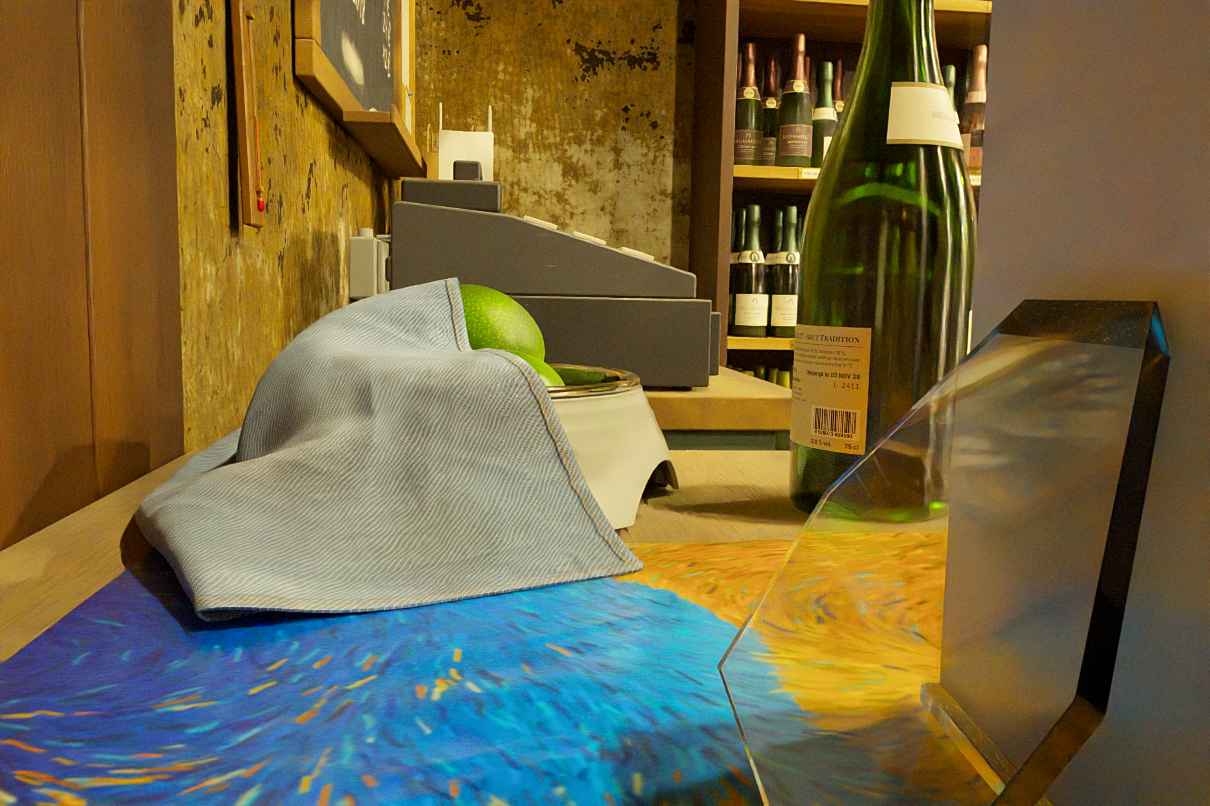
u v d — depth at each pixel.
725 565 0.381
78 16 0.465
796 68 2.272
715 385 1.156
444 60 2.445
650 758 0.219
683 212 2.562
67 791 0.198
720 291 2.254
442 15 2.432
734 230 2.504
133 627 0.298
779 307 2.313
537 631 0.302
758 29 2.448
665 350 1.057
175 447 0.607
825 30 2.443
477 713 0.241
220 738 0.226
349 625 0.304
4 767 0.209
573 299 1.038
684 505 0.492
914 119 0.440
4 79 0.394
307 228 1.123
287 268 1.021
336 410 0.419
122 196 0.517
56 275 0.442
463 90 2.459
